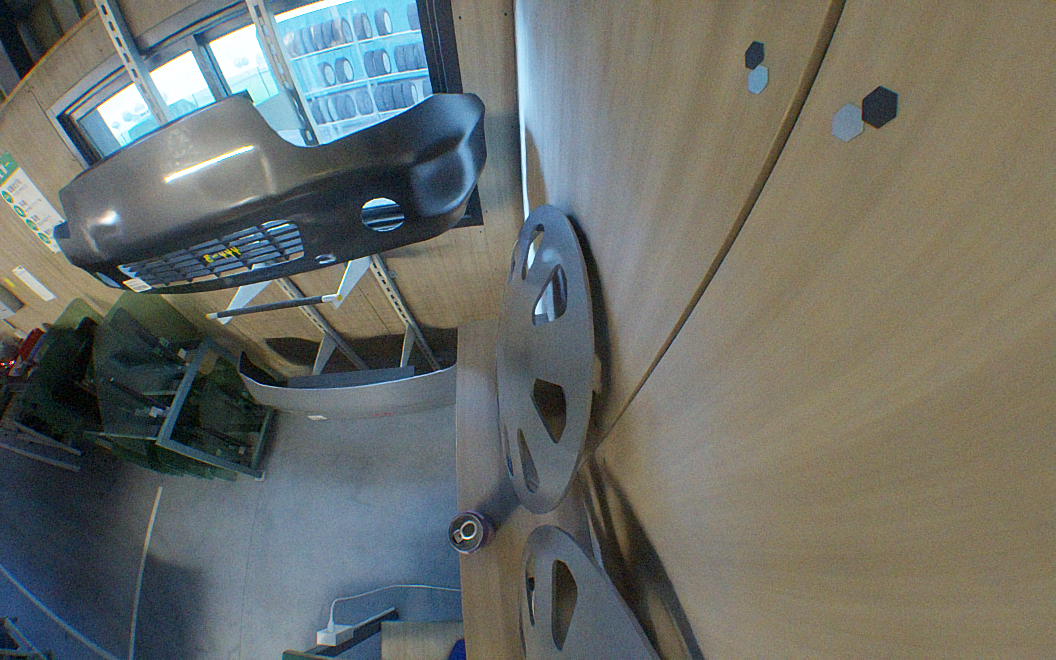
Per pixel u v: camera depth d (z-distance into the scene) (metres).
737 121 0.071
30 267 0.622
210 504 1.276
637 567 0.193
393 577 1.185
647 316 0.152
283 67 0.562
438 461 1.567
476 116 0.638
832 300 0.053
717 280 0.093
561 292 0.424
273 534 1.240
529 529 0.398
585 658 0.140
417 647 0.870
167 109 0.530
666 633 0.139
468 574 0.357
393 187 0.571
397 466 1.540
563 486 0.224
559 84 0.270
